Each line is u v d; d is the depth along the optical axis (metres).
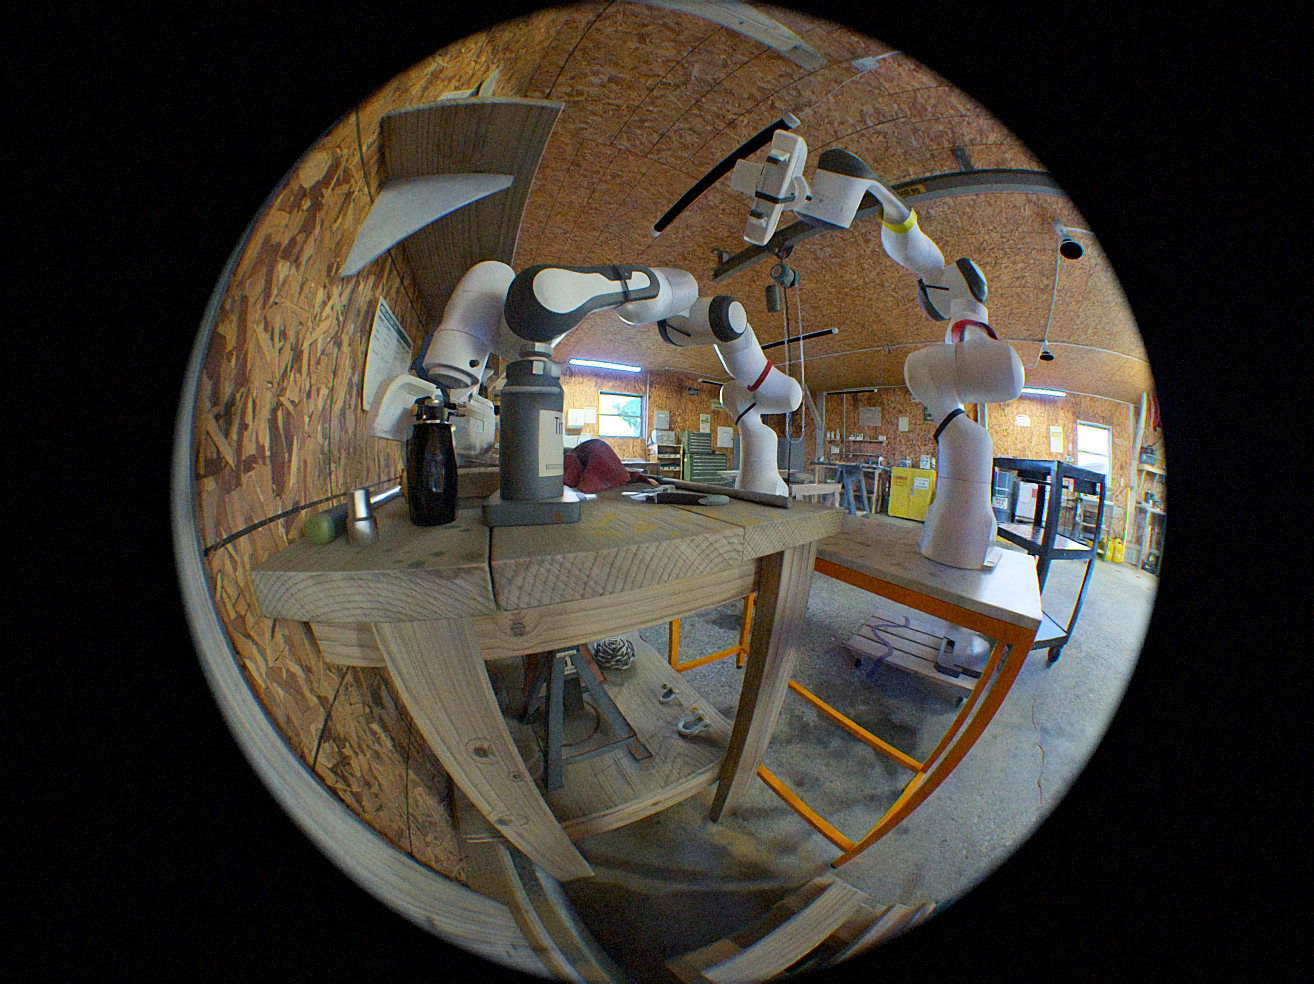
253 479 0.074
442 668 0.176
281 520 0.117
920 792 0.198
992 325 1.543
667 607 0.337
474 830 0.214
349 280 0.168
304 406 0.150
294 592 0.085
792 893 0.160
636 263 2.062
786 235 1.376
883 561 0.400
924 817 0.272
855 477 3.256
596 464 0.554
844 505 3.609
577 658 0.470
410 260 0.333
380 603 0.128
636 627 0.318
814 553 0.420
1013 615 0.175
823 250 1.593
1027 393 2.351
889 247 0.393
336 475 0.240
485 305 0.298
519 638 0.250
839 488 2.697
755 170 0.292
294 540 0.137
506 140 0.154
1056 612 0.787
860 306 2.293
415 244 0.295
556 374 0.288
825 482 6.001
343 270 0.141
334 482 0.234
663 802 0.406
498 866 0.163
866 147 0.542
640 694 0.687
